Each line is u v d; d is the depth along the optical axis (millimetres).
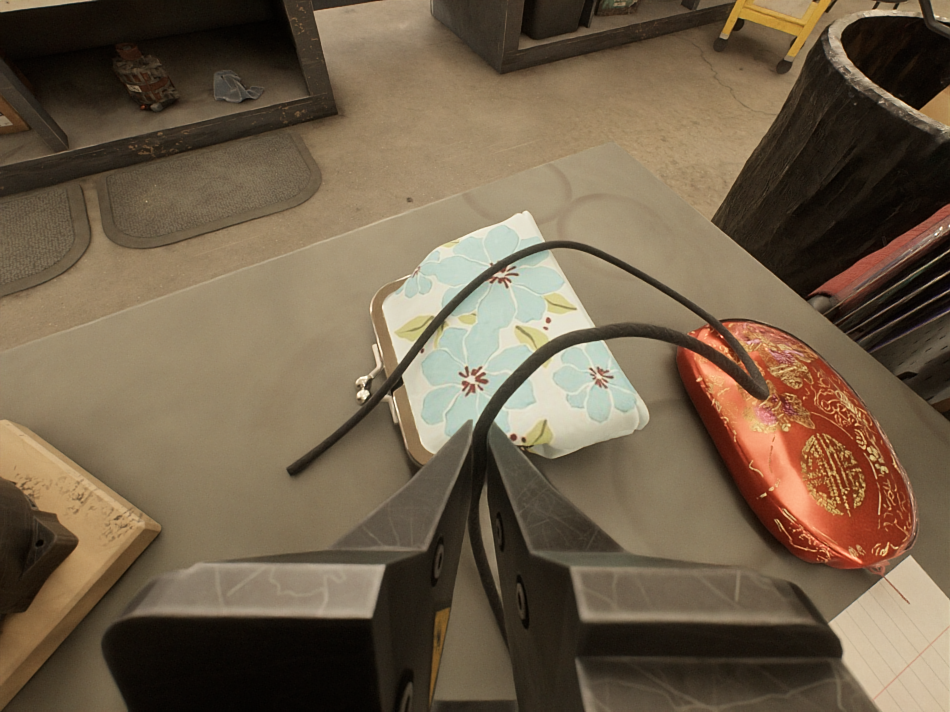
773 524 163
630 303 233
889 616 159
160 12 1691
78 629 140
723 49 2248
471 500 120
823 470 164
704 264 253
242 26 1844
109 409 180
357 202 1430
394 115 1724
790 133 830
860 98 672
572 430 155
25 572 128
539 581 61
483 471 116
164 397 185
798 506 160
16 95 1172
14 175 1300
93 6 1582
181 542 155
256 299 216
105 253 1235
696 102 1962
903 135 638
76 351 193
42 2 1103
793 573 165
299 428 182
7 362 188
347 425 175
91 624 141
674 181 1623
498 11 1793
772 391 181
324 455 176
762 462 168
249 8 1830
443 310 178
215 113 1487
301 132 1617
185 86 1564
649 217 273
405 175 1525
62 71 1559
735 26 2420
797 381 185
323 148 1574
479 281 181
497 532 94
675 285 242
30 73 1537
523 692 75
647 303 234
